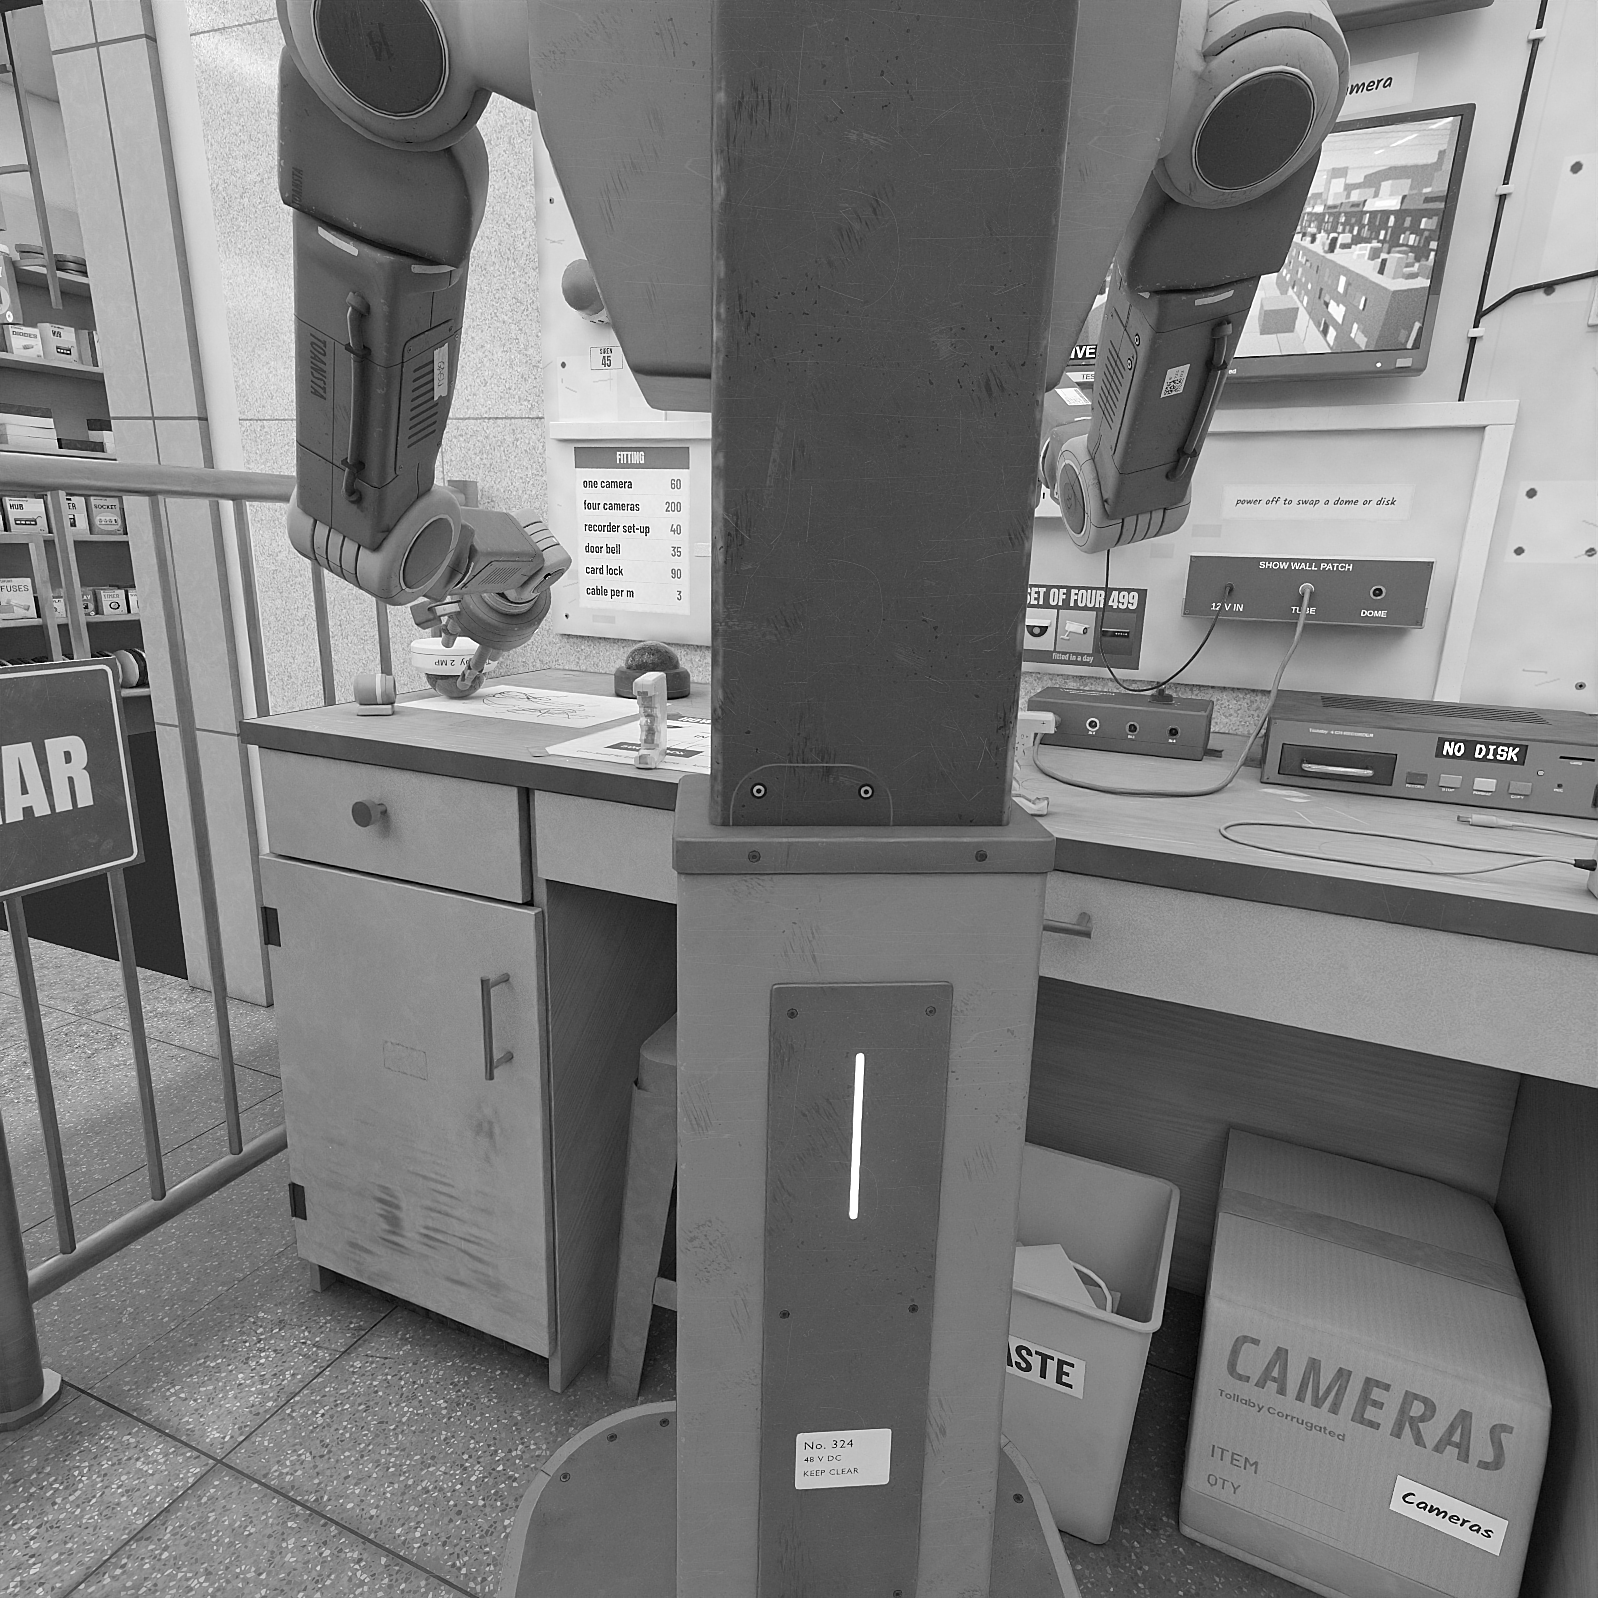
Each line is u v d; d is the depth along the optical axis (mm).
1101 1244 1271
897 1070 456
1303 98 550
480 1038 1181
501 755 1090
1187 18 532
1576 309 1103
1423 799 1004
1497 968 746
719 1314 481
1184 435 776
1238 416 1232
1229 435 1254
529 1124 1178
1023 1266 1211
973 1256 486
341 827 1202
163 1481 1165
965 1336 497
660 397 575
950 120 380
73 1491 1155
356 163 558
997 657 431
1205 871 808
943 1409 506
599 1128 1279
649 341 485
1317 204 1114
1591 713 1170
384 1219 1319
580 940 1189
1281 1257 1112
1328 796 1014
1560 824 937
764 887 431
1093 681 1399
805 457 404
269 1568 1074
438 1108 1235
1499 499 1150
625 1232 1240
